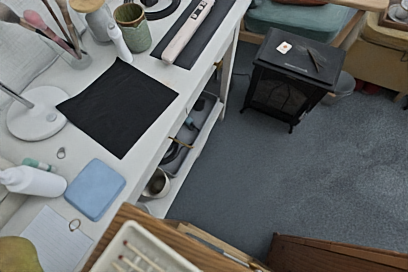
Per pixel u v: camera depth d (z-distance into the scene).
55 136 0.450
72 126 0.459
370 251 0.452
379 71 1.183
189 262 0.232
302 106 1.006
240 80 1.427
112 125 0.456
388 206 1.095
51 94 0.470
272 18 1.128
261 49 0.925
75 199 0.386
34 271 0.326
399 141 1.234
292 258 0.747
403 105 1.327
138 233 0.235
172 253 0.216
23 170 0.324
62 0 0.390
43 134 0.435
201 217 1.092
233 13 0.590
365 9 0.836
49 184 0.359
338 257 0.518
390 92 1.367
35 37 0.489
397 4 1.044
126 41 0.503
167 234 0.243
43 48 0.515
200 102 1.045
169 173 0.911
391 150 1.213
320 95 0.894
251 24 1.196
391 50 1.066
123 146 0.437
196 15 0.533
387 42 1.038
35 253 0.337
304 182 1.151
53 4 0.496
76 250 0.363
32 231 0.376
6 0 0.419
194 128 1.032
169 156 0.990
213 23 0.570
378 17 1.051
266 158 1.210
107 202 0.384
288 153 1.218
